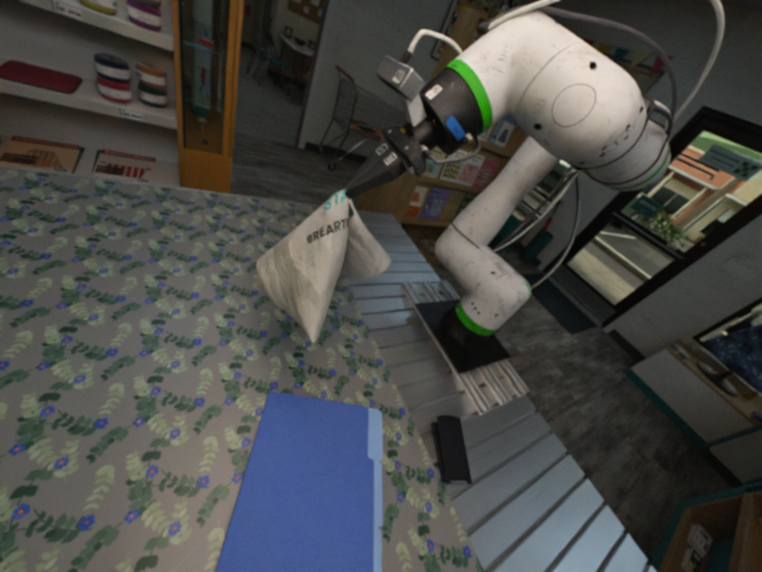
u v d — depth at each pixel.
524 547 0.554
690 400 2.450
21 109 1.188
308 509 0.451
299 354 0.662
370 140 4.061
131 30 1.042
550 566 0.558
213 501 0.429
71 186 0.752
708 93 2.603
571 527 0.620
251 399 0.552
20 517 0.349
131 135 1.404
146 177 1.368
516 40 0.348
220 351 0.595
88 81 1.193
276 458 0.485
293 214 1.066
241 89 4.514
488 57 0.356
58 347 0.490
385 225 1.296
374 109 3.770
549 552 0.565
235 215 0.930
